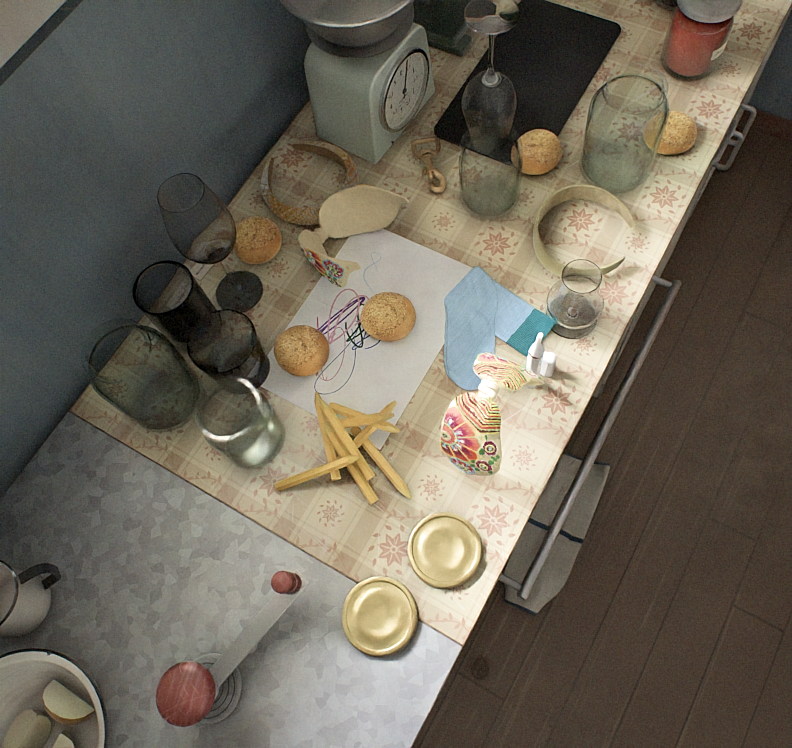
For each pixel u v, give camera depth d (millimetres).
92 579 894
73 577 897
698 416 1750
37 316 895
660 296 1886
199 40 932
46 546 916
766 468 1686
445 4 1188
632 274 993
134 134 904
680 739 1484
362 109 1025
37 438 991
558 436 912
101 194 900
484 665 1573
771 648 1535
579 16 1185
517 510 880
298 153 1131
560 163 1078
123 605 878
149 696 834
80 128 828
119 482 941
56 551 912
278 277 1044
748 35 1143
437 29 1168
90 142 849
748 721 1486
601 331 964
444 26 1169
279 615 823
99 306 985
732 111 1087
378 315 962
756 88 1974
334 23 882
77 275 924
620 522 1667
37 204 821
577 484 955
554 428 917
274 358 991
